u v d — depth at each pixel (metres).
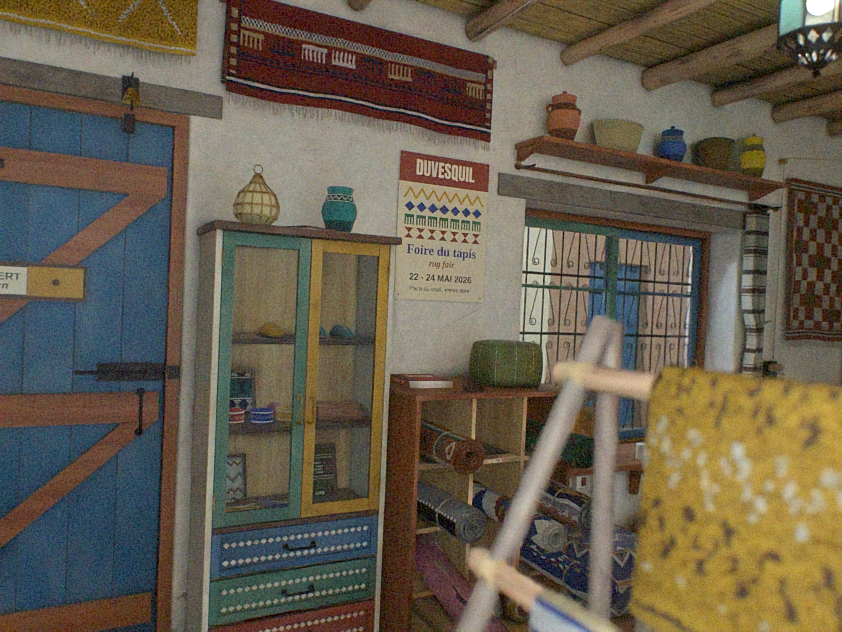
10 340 2.426
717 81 3.981
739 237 4.260
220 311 2.405
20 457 2.457
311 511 2.597
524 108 3.428
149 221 2.630
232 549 2.463
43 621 2.497
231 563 2.461
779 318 4.469
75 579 2.558
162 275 2.660
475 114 3.232
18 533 2.463
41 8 2.340
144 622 2.665
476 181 3.302
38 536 2.494
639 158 3.490
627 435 4.217
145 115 2.589
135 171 2.582
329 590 2.647
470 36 3.228
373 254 2.676
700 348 4.447
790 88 4.052
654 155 3.869
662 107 3.885
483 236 3.335
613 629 0.794
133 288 2.612
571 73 3.561
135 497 2.647
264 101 2.803
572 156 3.507
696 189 4.045
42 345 2.475
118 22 2.474
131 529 2.645
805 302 4.556
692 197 4.031
